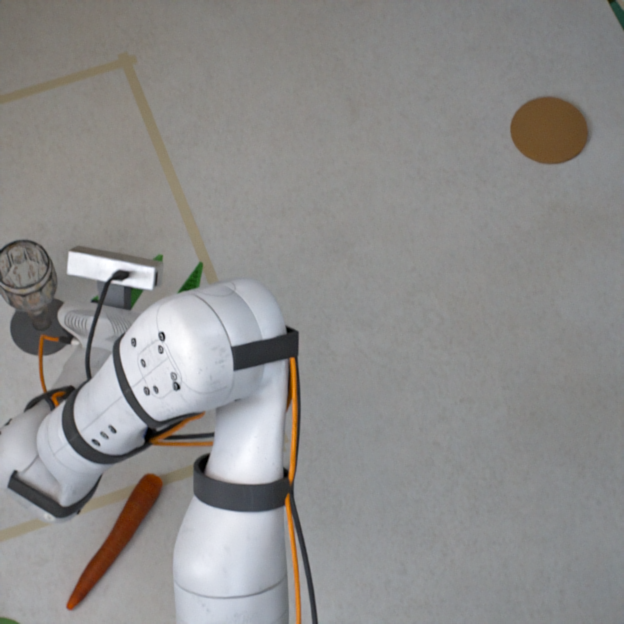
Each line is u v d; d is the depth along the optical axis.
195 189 1.996
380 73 2.068
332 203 1.988
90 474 1.407
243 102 2.050
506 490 1.832
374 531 1.811
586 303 1.931
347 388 1.884
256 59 2.077
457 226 1.975
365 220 1.978
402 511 1.821
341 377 1.890
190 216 1.980
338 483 1.835
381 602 1.777
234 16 2.105
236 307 1.231
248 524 1.279
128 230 1.972
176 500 1.826
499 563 1.796
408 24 2.100
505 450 1.852
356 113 2.043
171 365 1.209
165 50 2.083
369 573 1.791
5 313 1.924
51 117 2.040
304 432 1.861
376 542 1.806
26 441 1.462
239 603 1.285
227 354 1.212
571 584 1.786
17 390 1.883
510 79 2.064
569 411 1.872
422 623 1.767
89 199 1.990
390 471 1.841
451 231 1.972
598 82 2.063
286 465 1.844
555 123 2.030
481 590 1.783
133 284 1.578
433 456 1.849
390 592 1.781
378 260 1.955
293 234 1.970
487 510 1.822
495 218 1.979
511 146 2.023
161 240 1.966
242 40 2.089
